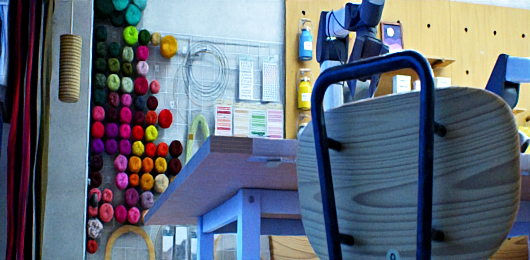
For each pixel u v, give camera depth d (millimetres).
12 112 3178
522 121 5310
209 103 4824
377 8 1966
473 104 1038
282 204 1698
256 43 4951
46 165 3147
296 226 2352
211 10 4903
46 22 2966
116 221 4591
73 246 3366
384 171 1117
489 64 5300
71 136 3422
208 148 1271
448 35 5247
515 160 1010
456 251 1048
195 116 4747
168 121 4644
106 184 4603
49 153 3389
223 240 4725
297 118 4899
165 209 2117
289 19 4969
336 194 1181
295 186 1644
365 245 1140
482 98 1032
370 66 1077
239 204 1687
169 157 4719
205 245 2262
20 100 3037
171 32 4819
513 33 5378
